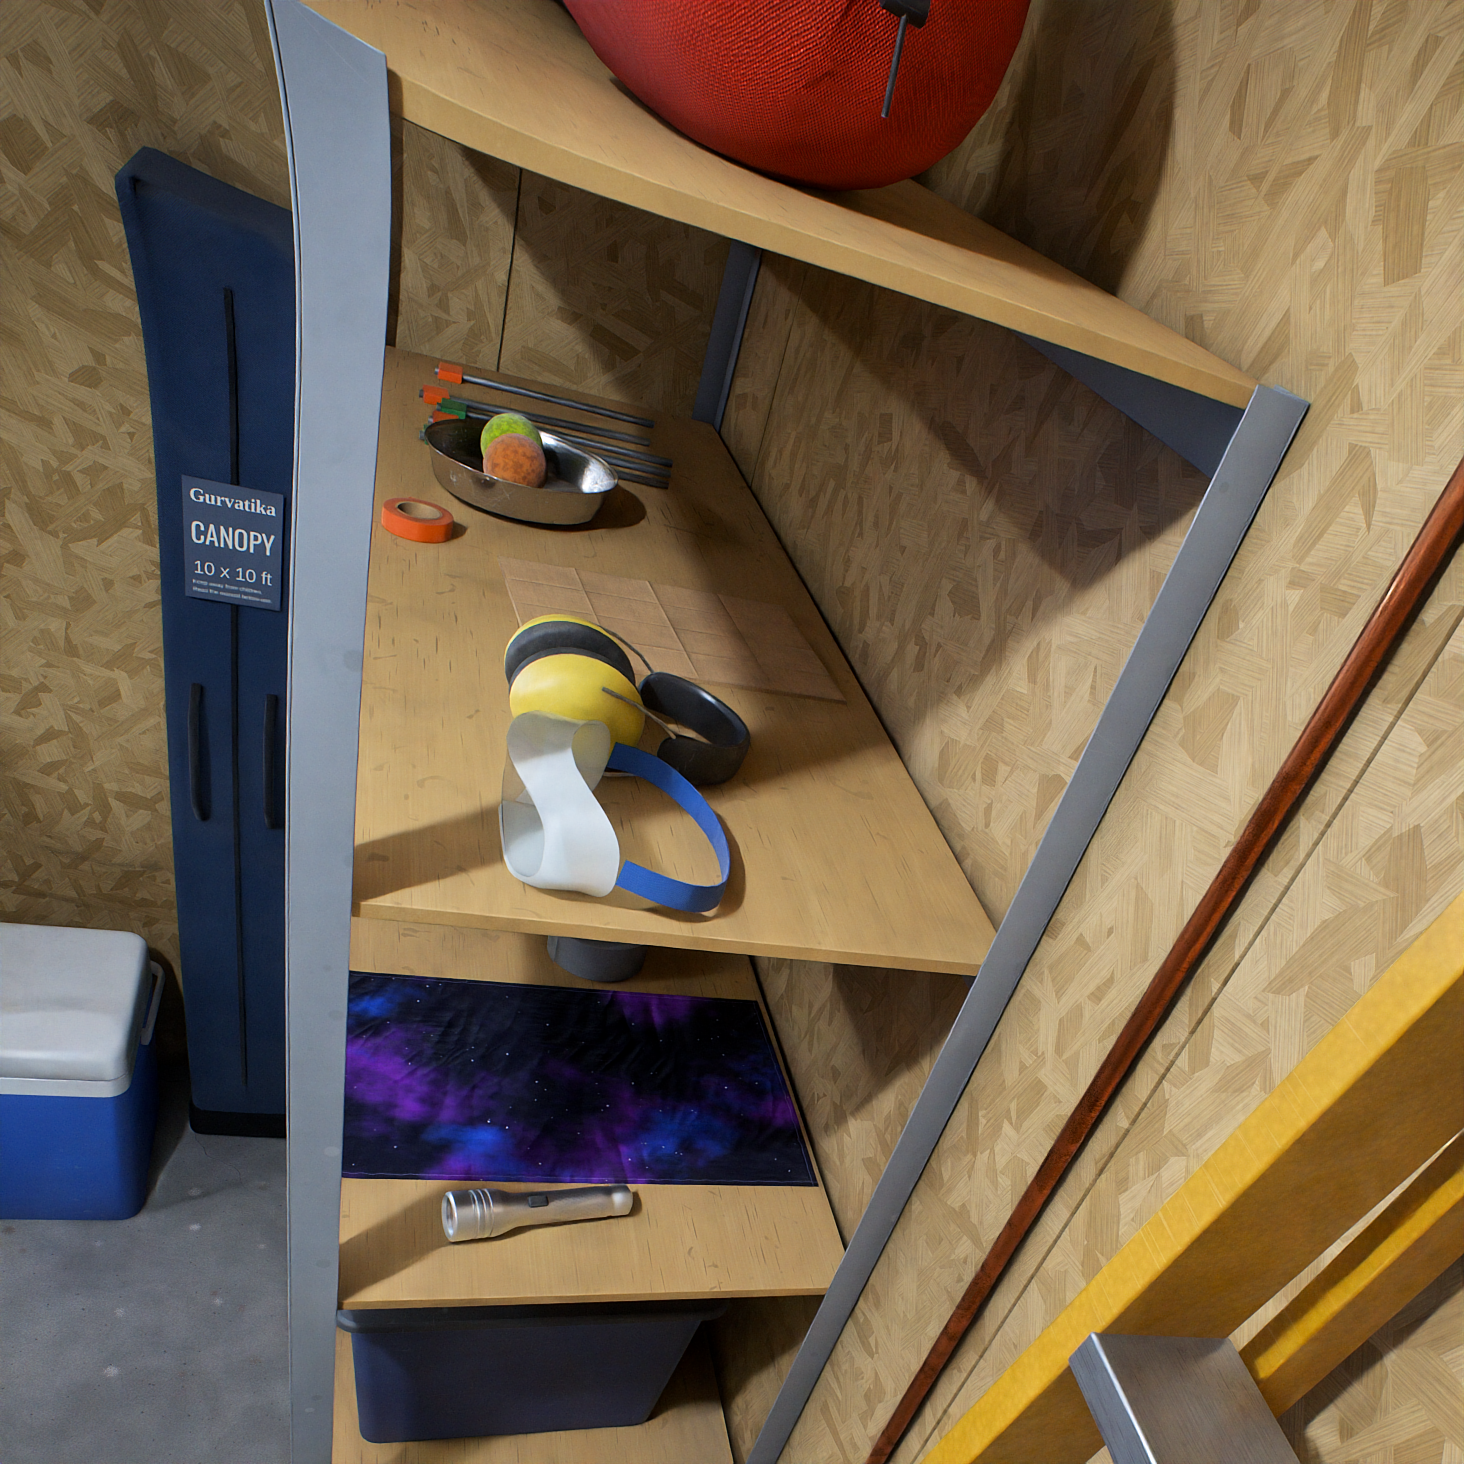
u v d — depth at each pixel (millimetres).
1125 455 802
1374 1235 510
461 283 1572
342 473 545
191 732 1673
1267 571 674
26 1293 1924
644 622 1131
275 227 1370
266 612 1623
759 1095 1313
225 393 1429
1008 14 607
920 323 1108
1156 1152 748
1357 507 612
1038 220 914
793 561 1411
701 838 890
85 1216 2047
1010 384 949
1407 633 582
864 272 546
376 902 719
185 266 1339
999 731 948
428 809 806
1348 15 634
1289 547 658
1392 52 604
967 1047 943
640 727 890
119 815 1972
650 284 1632
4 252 1459
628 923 784
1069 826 810
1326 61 644
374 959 1279
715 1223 1158
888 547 1159
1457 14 574
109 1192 2021
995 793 951
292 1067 785
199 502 1499
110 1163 1976
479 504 1195
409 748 854
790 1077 1367
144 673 1821
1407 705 584
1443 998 383
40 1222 2023
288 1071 786
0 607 1700
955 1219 989
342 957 735
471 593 1071
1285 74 671
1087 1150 817
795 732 1071
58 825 1953
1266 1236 475
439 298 1578
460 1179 1099
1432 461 568
